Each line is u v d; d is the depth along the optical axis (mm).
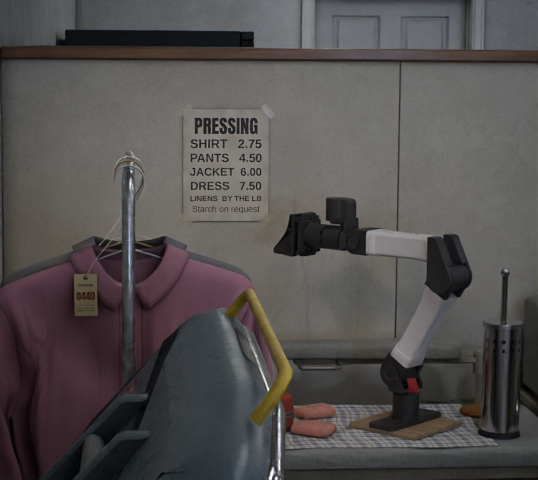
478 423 3622
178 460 1683
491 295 4027
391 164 3963
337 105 3933
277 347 1833
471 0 9003
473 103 3962
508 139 3981
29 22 4924
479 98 3961
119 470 1886
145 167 3911
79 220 3913
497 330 3452
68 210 3908
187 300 2635
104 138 3893
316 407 3647
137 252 2640
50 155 3887
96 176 3903
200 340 2148
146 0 8841
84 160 3896
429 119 3957
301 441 3443
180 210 3932
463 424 3605
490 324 3458
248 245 3957
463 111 3962
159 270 2618
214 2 8875
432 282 3442
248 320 2656
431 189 3980
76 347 2644
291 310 3987
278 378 1710
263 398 1705
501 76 3959
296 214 3696
